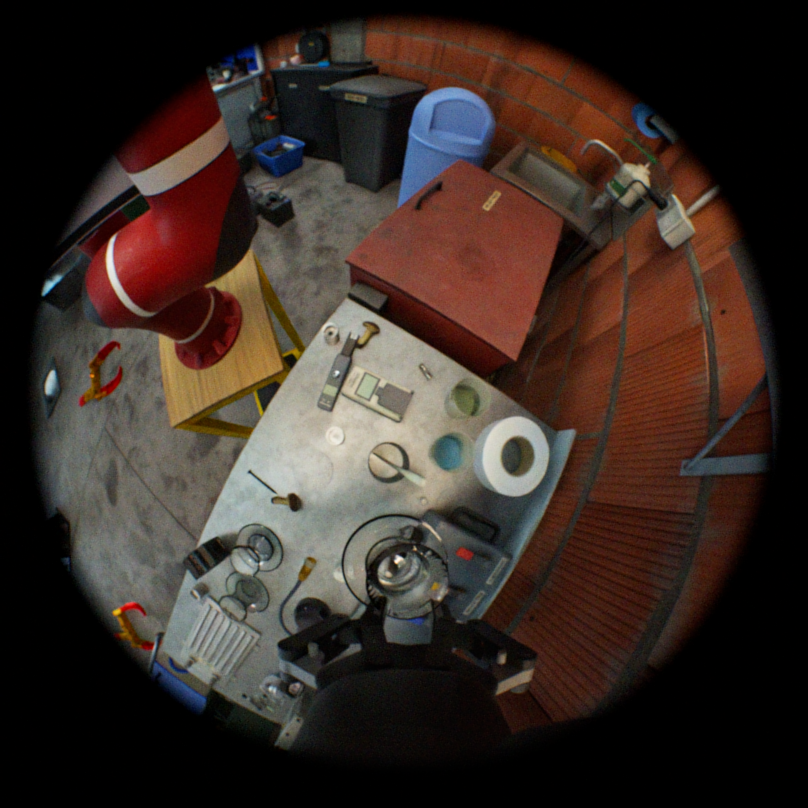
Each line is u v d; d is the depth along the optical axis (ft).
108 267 0.494
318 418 1.654
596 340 2.059
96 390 3.489
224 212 0.629
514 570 1.498
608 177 3.083
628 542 0.837
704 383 0.755
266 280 2.273
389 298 2.032
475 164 3.466
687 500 0.634
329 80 3.158
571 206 3.394
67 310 3.794
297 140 5.025
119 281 0.544
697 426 0.732
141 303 0.670
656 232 1.444
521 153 2.829
